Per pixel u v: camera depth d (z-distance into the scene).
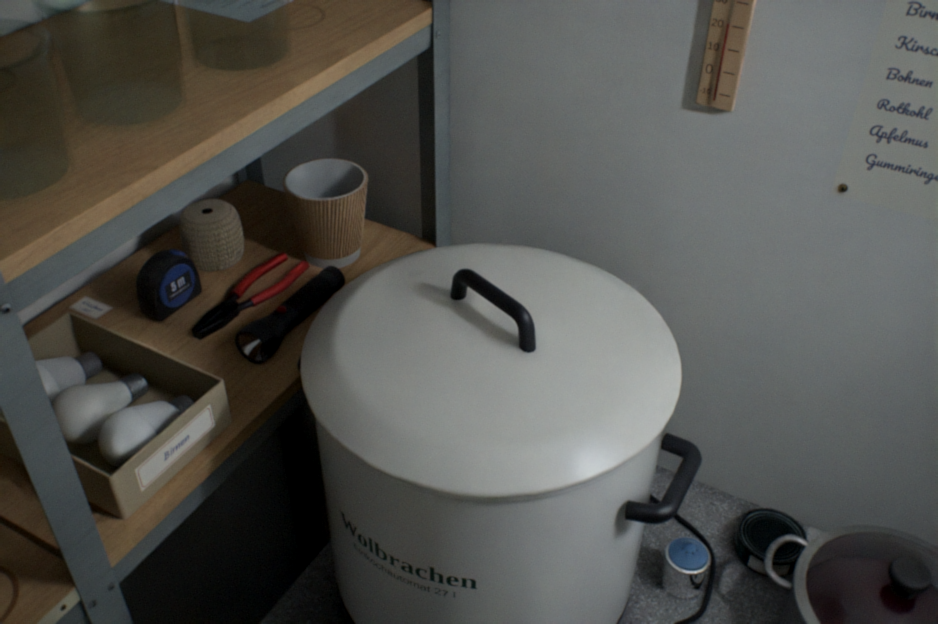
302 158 1.321
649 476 0.884
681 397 1.210
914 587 0.941
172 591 1.541
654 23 0.953
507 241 1.213
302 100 0.865
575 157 1.090
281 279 1.137
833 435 1.122
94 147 0.756
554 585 0.861
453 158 1.183
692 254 1.082
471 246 0.995
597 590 0.910
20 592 0.795
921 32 0.832
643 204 1.078
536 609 0.877
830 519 1.196
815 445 1.143
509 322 0.870
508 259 0.970
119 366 1.011
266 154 1.355
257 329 1.011
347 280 1.156
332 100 0.910
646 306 0.938
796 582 1.008
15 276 0.643
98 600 0.830
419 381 0.818
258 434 0.984
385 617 0.931
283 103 0.842
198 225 1.123
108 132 0.777
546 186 1.134
